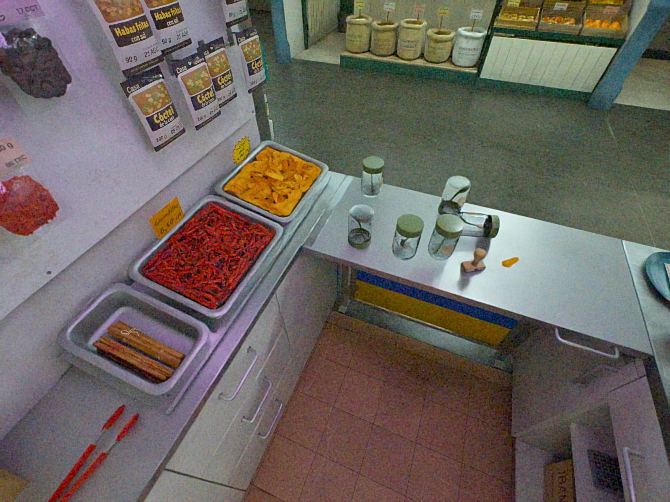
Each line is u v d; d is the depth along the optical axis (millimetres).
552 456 1236
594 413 912
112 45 524
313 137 3127
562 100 3681
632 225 2273
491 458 1330
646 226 2265
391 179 2655
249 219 901
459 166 2781
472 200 2467
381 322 1759
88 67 553
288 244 949
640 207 2405
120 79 610
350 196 1101
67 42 515
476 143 3041
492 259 907
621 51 3194
